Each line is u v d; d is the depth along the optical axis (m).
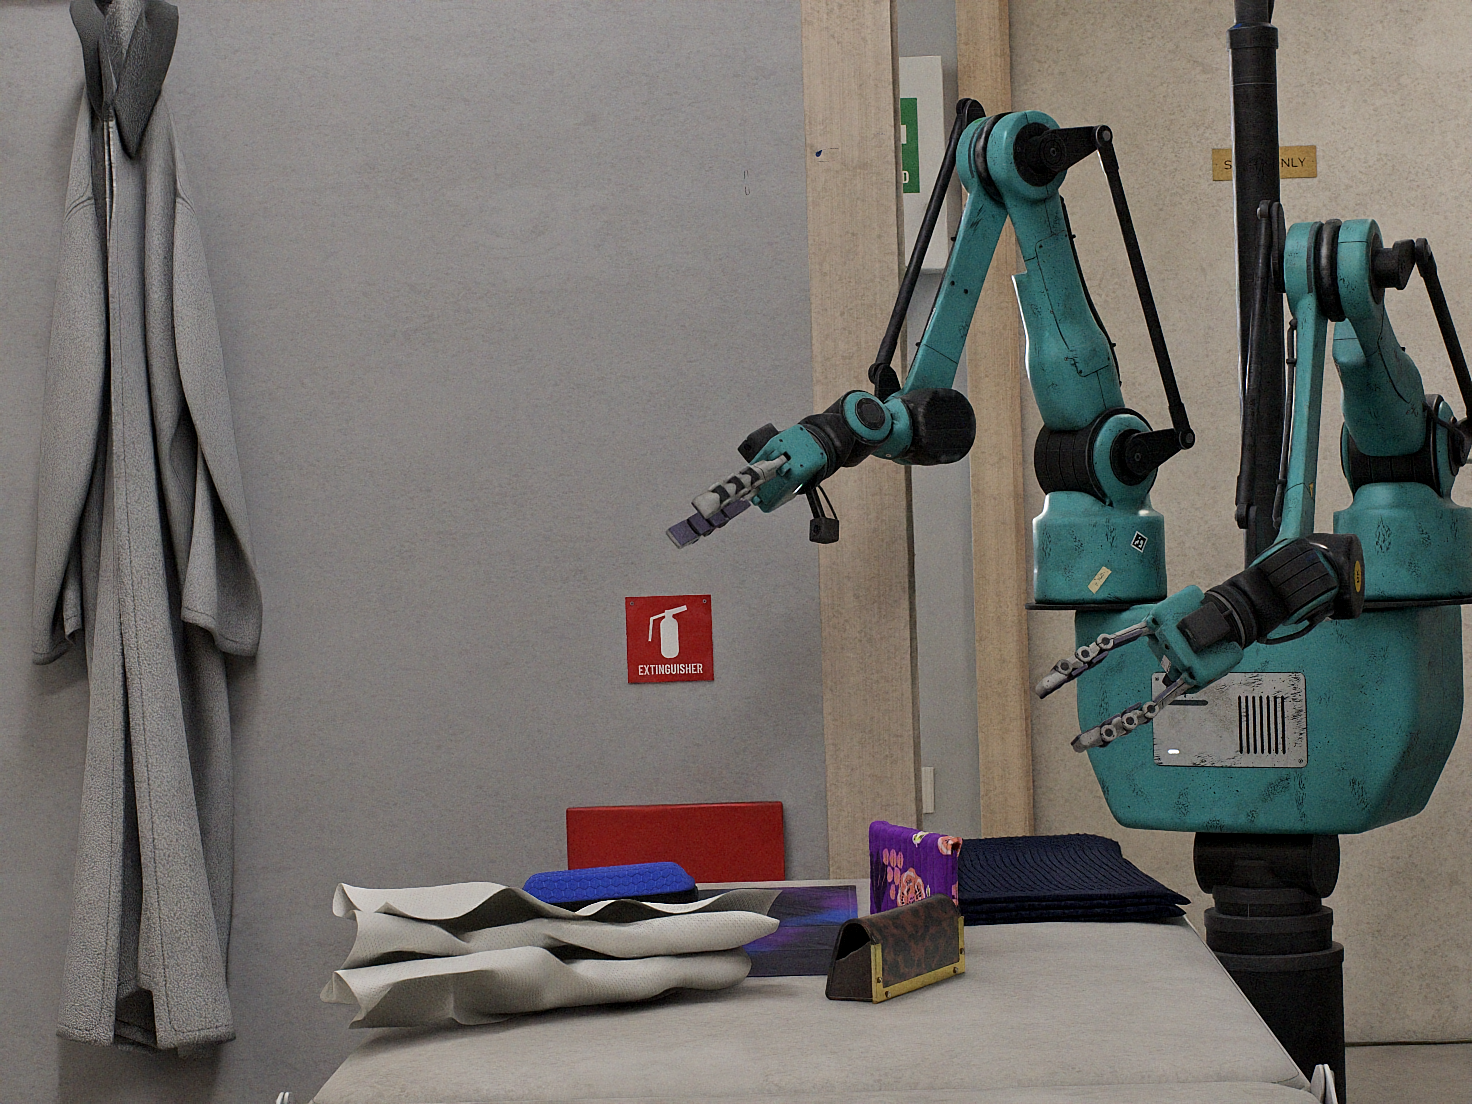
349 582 3.867
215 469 3.734
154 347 3.750
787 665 3.853
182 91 3.860
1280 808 3.599
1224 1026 2.432
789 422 3.846
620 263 3.848
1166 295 5.816
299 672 3.871
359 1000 2.438
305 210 3.859
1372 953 5.831
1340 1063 3.684
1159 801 3.671
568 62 3.845
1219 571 5.824
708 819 3.832
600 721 3.861
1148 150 5.811
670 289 3.847
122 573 3.702
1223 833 3.706
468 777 3.868
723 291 3.845
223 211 3.862
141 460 3.725
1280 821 3.599
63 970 3.889
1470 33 5.788
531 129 3.848
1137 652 3.682
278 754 3.874
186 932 3.704
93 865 3.732
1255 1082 2.219
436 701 3.867
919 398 3.582
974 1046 2.362
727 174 3.842
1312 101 5.800
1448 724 3.663
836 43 3.820
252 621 3.813
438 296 3.856
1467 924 5.825
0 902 3.889
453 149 3.851
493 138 3.849
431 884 3.872
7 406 3.875
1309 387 3.242
